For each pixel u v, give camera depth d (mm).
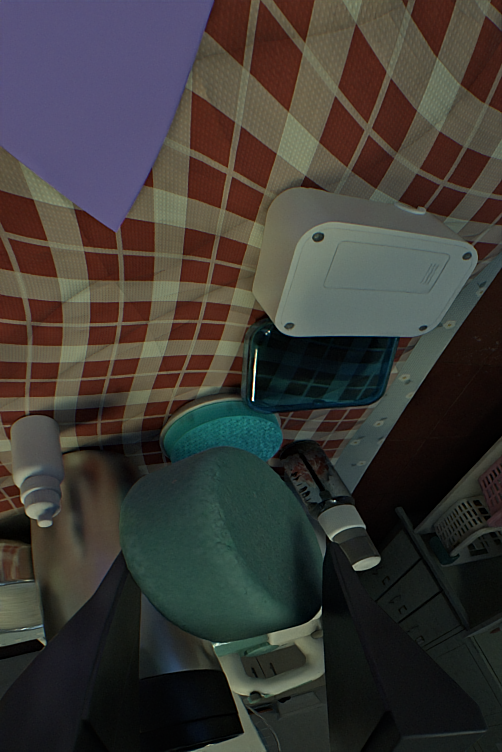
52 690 92
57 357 177
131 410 233
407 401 320
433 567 2315
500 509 1827
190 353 209
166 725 198
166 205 133
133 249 143
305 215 131
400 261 156
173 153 122
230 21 106
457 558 2216
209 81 112
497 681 2280
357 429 333
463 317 245
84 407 216
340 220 131
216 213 140
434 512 2182
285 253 142
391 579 2797
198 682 217
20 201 121
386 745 112
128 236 138
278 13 107
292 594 140
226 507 120
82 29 96
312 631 689
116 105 106
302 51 113
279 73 115
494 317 1222
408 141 137
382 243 144
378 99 126
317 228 130
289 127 125
